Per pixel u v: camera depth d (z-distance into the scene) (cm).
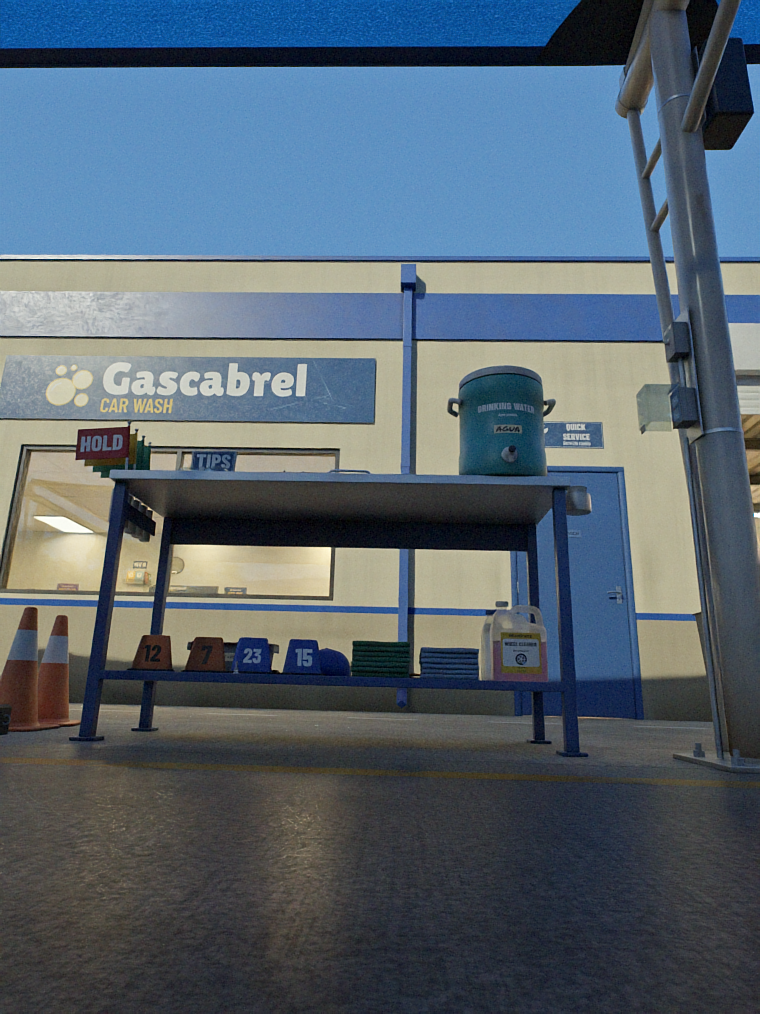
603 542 571.5
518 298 637.9
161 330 641.0
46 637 564.2
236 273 659.1
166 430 614.1
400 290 645.3
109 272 664.3
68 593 576.9
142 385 625.6
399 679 210.5
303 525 278.4
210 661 229.7
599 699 535.7
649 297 633.5
